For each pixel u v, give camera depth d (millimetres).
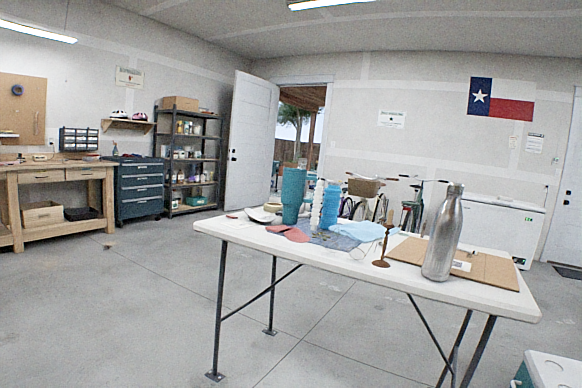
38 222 2564
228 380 1322
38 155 2652
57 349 1304
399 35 3529
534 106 3294
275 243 1006
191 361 1422
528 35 2697
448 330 1872
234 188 4896
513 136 3498
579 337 1716
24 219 2433
